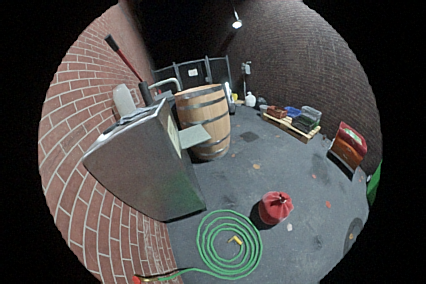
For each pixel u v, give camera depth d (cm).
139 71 140.3
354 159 37.5
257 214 75.8
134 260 20.6
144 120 28.4
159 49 534.8
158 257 38.3
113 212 31.4
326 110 102.7
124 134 27.2
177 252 56.8
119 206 38.5
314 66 80.3
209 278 34.9
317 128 131.2
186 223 81.0
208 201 97.6
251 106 295.7
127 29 50.6
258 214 75.6
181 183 50.5
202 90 86.2
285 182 92.1
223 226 74.3
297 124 150.1
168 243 61.7
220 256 52.0
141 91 51.8
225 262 46.7
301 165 100.8
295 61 113.9
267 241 52.9
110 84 51.8
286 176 97.3
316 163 93.2
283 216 50.7
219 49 328.3
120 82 70.3
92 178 26.6
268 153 132.6
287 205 52.0
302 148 121.9
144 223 52.1
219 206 91.1
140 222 48.7
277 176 101.2
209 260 49.2
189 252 57.1
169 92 255.1
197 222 80.9
